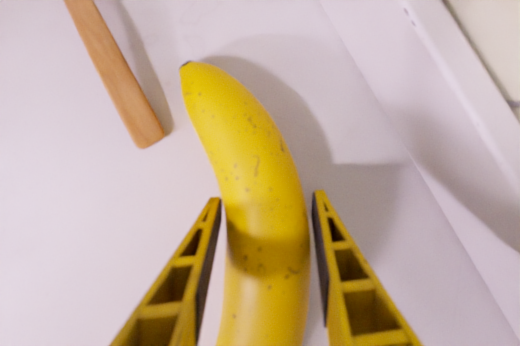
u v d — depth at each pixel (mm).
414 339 86
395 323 91
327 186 166
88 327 129
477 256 163
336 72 183
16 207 133
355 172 171
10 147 138
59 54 152
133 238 140
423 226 173
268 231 121
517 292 143
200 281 100
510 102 123
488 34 114
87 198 140
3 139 138
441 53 114
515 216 116
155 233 143
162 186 148
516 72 111
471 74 114
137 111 145
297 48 181
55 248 133
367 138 178
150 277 138
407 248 168
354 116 179
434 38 114
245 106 138
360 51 170
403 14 118
